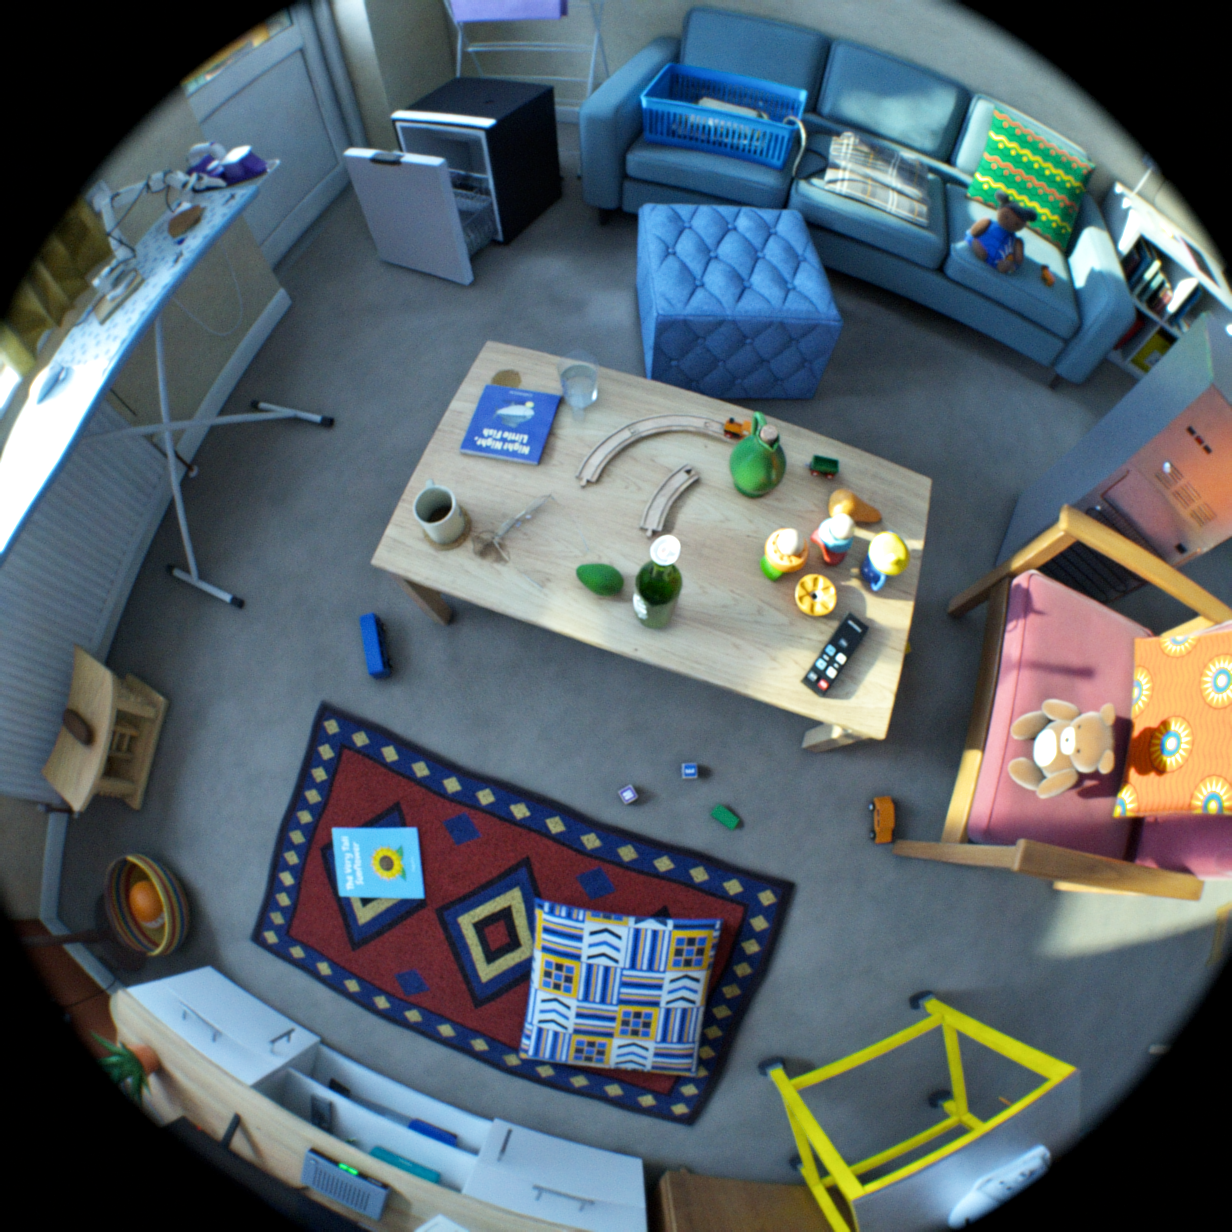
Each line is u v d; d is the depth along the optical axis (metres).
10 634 1.043
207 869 1.418
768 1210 0.926
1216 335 0.743
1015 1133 0.601
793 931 1.423
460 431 1.294
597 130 1.559
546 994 1.277
